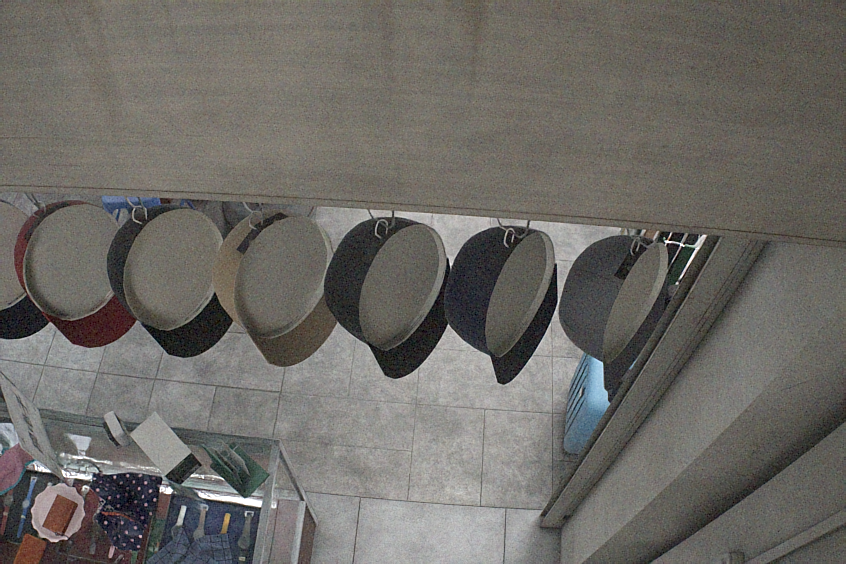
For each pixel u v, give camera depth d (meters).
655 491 1.660
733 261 1.208
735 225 0.780
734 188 0.728
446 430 3.055
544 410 3.102
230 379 3.184
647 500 1.714
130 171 0.793
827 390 1.115
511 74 0.635
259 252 0.951
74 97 0.696
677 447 1.540
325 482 2.927
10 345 3.266
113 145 0.757
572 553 2.528
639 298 1.014
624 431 1.894
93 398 3.121
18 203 3.765
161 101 0.696
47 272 0.984
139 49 0.638
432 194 0.788
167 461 1.861
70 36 0.626
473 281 0.923
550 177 0.747
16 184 0.828
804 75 0.588
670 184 0.735
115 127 0.732
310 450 3.004
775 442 1.324
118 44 0.634
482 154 0.727
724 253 1.192
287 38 0.620
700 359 1.452
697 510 1.747
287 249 0.989
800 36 0.553
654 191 0.748
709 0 0.540
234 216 3.490
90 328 1.082
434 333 1.109
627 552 2.191
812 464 1.174
